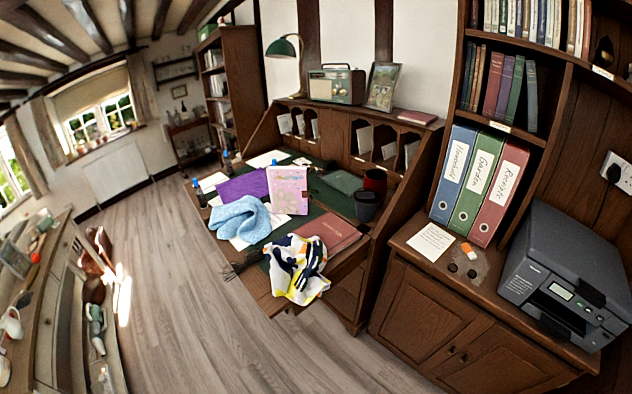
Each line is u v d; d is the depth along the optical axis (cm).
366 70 89.8
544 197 52.3
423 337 70.9
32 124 99.0
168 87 230.7
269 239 66.1
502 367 44.1
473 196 54.9
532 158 48.6
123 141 216.9
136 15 101.5
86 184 194.0
